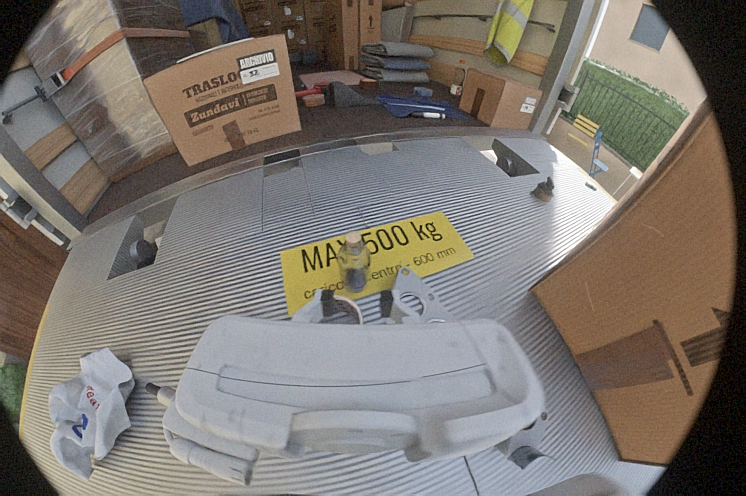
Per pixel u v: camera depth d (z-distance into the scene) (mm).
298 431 61
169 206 491
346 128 584
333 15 1232
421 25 1032
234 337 102
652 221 76
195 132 451
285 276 284
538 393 58
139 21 262
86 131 350
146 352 203
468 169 443
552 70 448
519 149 543
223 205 387
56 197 277
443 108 715
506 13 394
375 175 423
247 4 1701
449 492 116
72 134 325
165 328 229
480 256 295
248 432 58
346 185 404
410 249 306
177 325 234
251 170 468
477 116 685
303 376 85
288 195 392
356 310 203
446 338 104
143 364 192
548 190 357
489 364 84
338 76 1252
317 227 338
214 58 330
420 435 58
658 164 85
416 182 407
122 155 499
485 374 81
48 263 837
